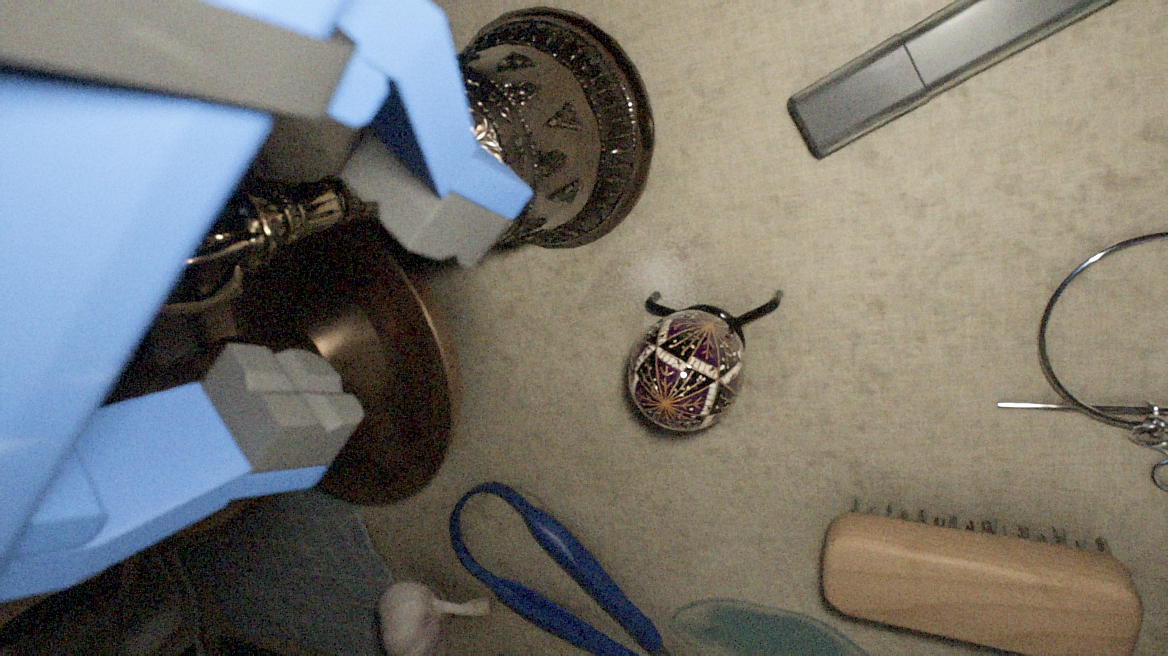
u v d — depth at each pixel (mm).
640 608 363
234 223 141
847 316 248
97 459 82
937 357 240
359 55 57
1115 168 194
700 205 255
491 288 316
